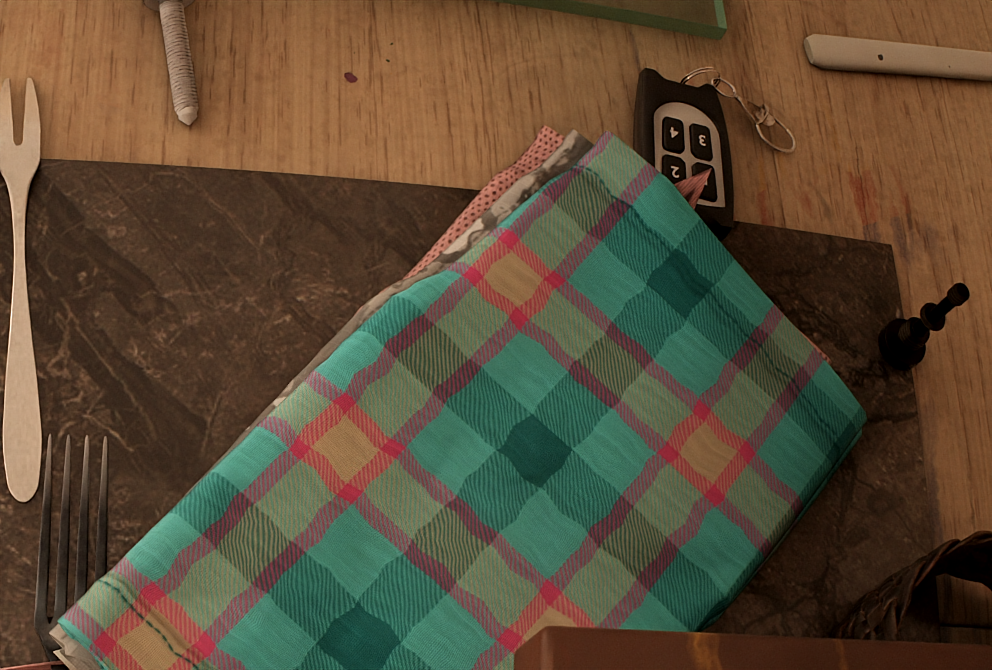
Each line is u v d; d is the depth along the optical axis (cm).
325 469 39.8
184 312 42.7
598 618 38.8
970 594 40.9
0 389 42.0
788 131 44.8
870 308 43.2
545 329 41.1
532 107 45.2
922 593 40.6
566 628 18.5
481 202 43.4
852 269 43.6
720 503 39.7
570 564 39.2
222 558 39.1
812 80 45.9
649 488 39.8
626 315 41.3
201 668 38.4
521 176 43.7
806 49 46.1
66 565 40.5
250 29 45.8
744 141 45.1
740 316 41.3
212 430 41.8
